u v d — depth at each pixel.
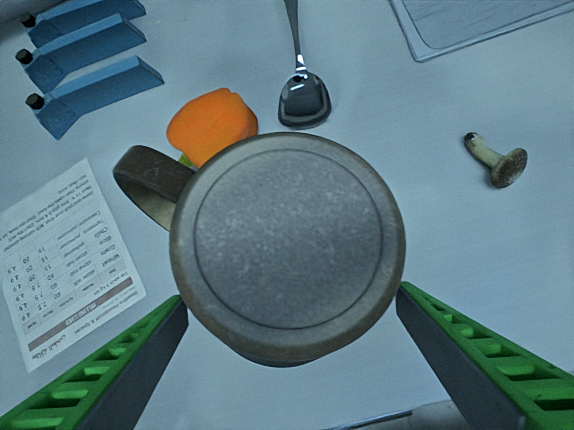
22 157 0.518
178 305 0.145
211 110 0.388
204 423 0.367
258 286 0.135
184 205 0.141
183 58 0.516
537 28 0.426
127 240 0.446
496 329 0.342
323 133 0.438
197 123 0.386
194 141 0.388
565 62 0.407
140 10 0.546
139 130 0.492
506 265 0.357
